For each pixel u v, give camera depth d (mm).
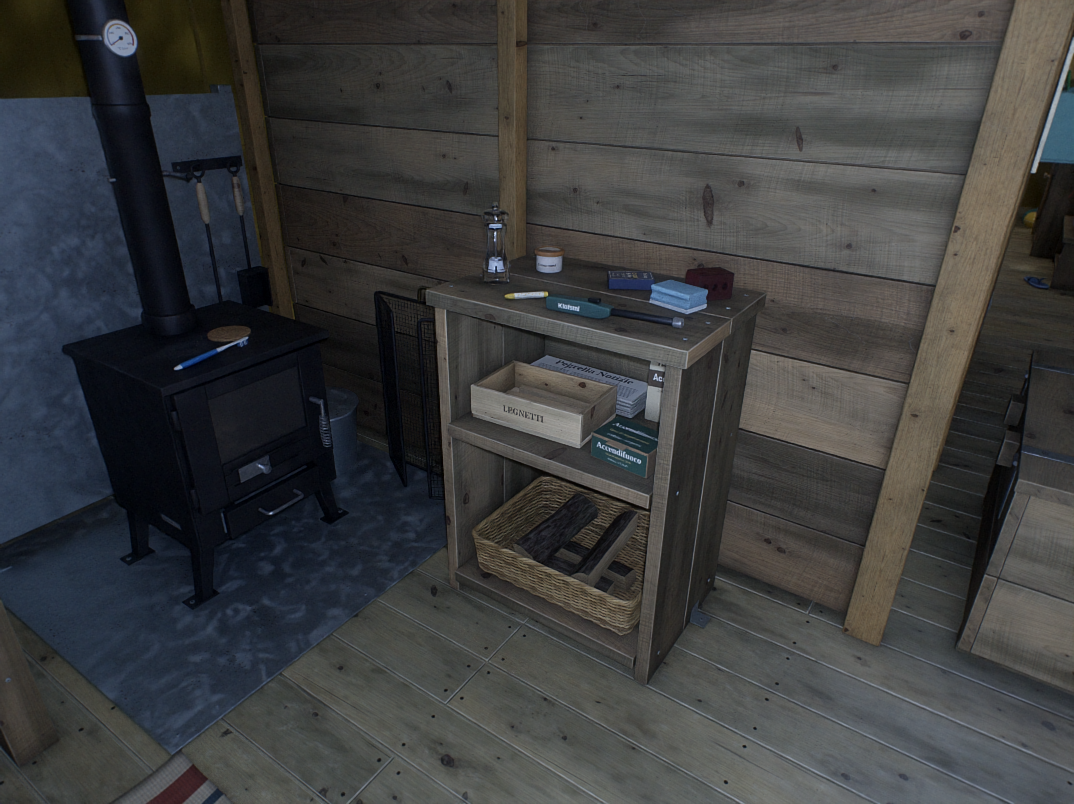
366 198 2046
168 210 1584
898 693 1459
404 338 2168
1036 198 5890
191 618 1620
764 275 1466
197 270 2011
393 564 1800
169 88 2011
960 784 1277
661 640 1472
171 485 1553
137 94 1461
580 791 1259
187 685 1448
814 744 1347
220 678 1465
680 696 1444
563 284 1445
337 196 2109
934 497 2122
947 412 1314
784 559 1686
